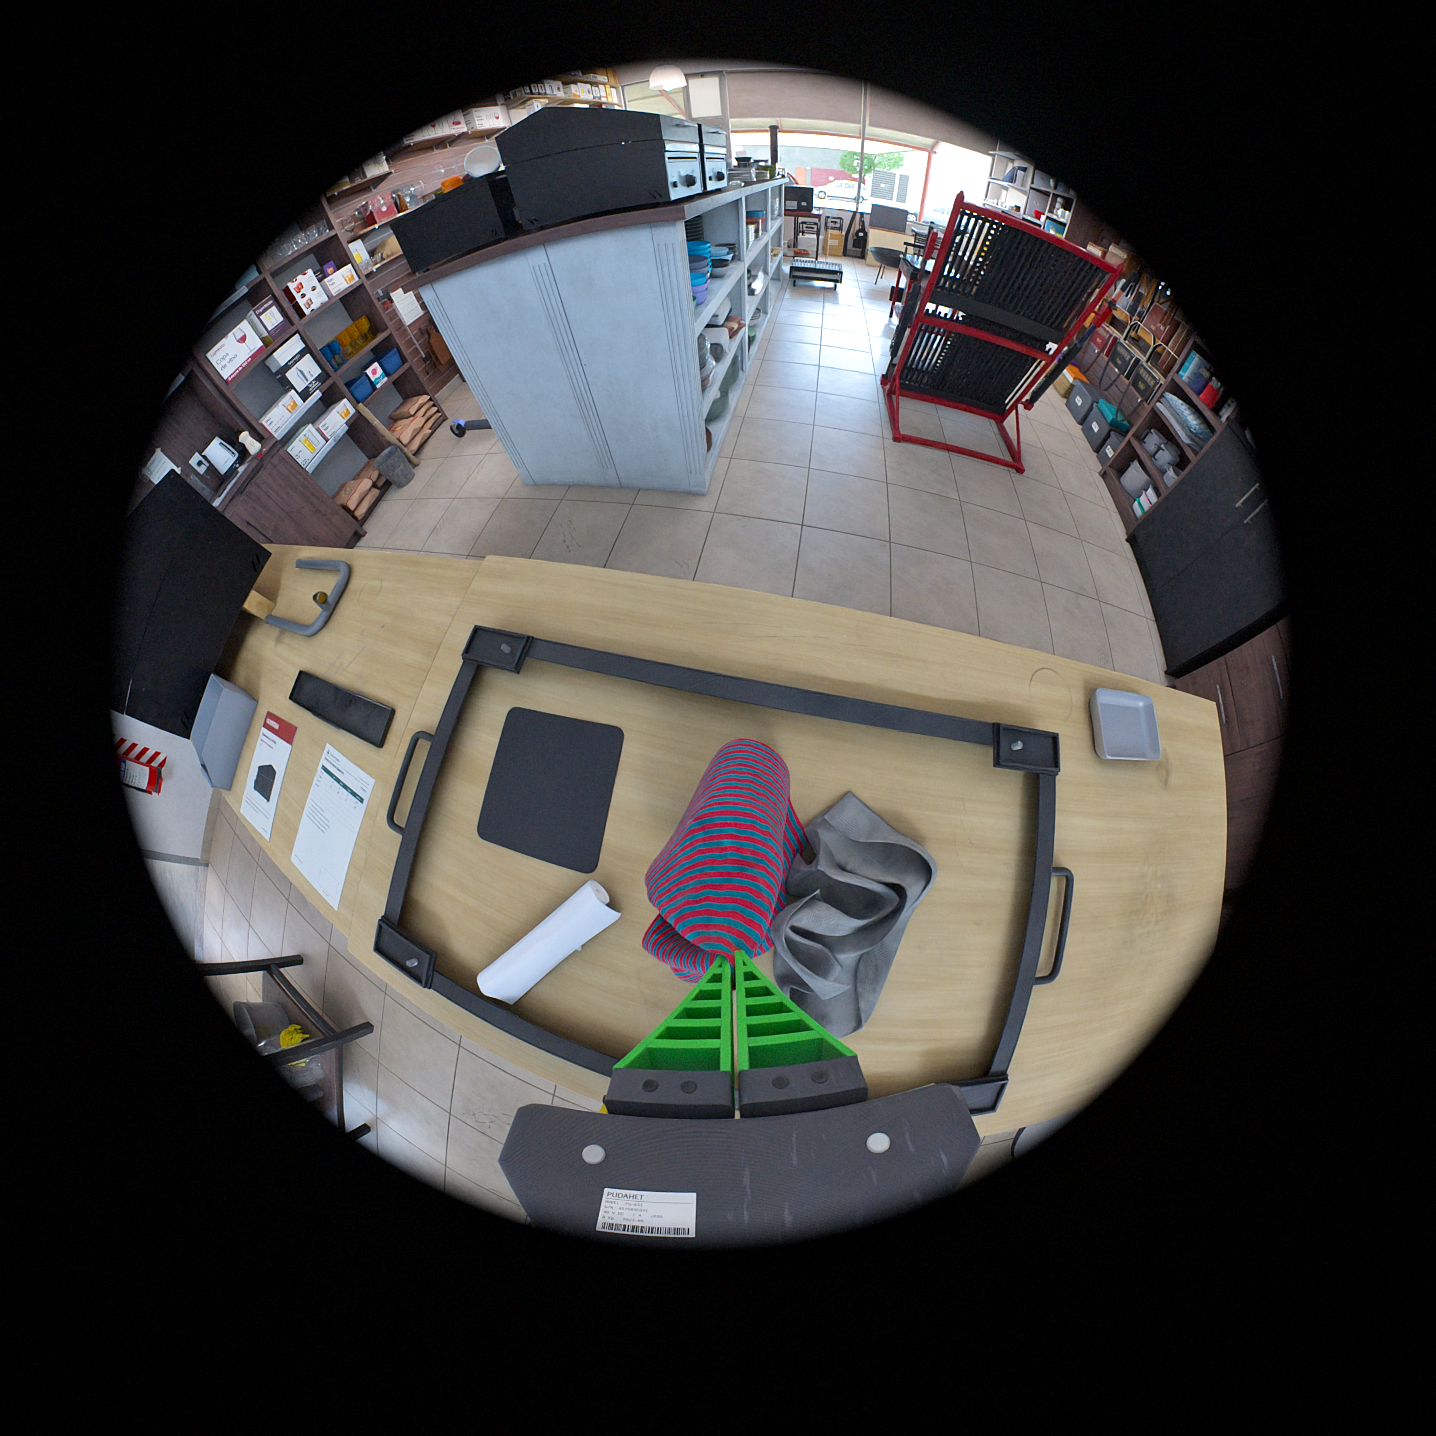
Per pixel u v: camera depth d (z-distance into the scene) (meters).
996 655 0.387
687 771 0.372
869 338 2.375
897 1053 0.234
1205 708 0.306
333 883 0.350
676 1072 0.075
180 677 0.371
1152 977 0.186
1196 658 0.930
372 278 1.436
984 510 1.565
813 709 0.360
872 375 2.105
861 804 0.339
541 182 0.551
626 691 0.411
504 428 1.515
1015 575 1.406
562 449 1.599
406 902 0.327
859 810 0.335
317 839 0.376
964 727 0.336
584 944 0.308
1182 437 0.904
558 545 1.664
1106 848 0.277
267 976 0.707
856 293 2.898
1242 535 0.622
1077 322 0.930
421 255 0.733
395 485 2.054
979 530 1.516
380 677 0.474
